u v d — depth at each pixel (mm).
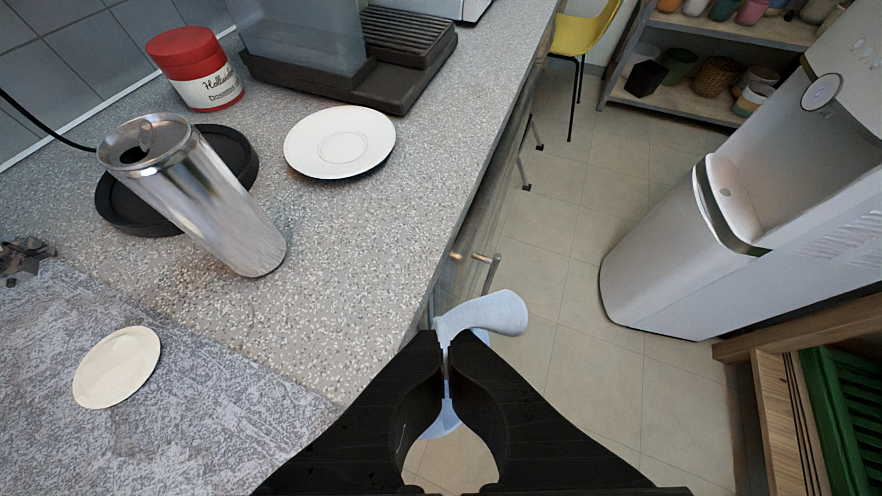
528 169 1665
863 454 743
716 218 721
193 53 399
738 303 857
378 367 261
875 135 449
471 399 94
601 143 1782
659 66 1768
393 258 320
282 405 243
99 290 298
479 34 600
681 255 820
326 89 456
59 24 400
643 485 55
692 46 1850
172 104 475
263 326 281
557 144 1778
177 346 268
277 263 306
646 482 55
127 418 237
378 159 374
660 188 1586
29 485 214
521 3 684
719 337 1161
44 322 280
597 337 1165
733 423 1004
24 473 217
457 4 583
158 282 306
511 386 88
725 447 968
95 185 380
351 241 332
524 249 1383
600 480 62
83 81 440
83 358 257
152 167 181
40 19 384
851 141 541
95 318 282
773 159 690
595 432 995
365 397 86
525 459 67
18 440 229
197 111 464
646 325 1115
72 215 354
